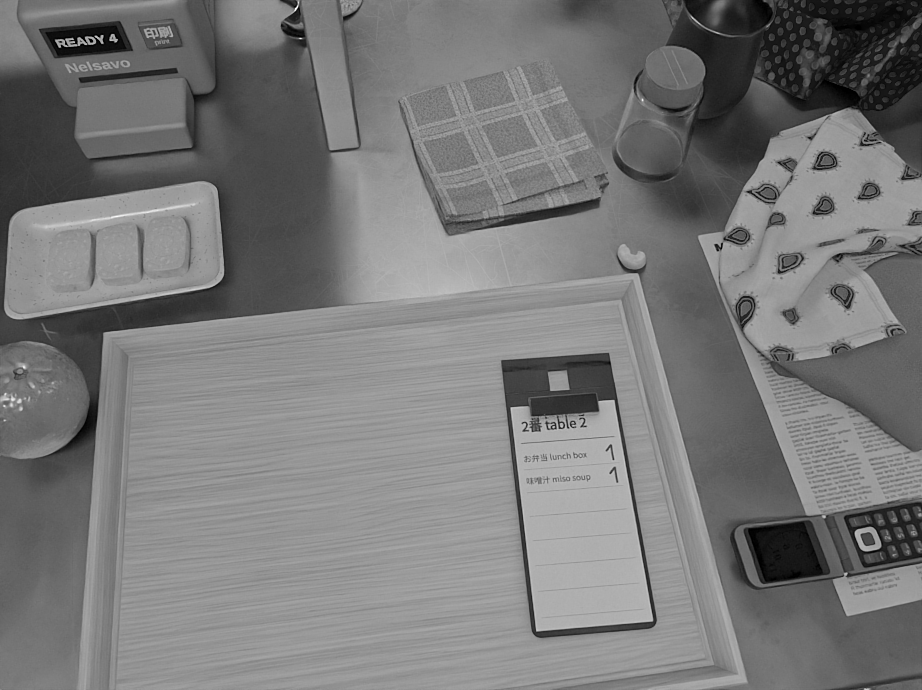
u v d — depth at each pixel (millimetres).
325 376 609
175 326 609
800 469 586
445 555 550
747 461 589
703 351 629
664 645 526
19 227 653
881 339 615
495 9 796
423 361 616
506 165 695
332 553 549
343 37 609
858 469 587
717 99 700
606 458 579
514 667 518
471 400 602
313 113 733
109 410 581
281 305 643
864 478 584
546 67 746
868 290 633
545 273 660
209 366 611
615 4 802
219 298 645
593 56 769
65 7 644
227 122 727
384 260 663
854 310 622
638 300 625
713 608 526
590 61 766
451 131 713
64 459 583
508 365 612
